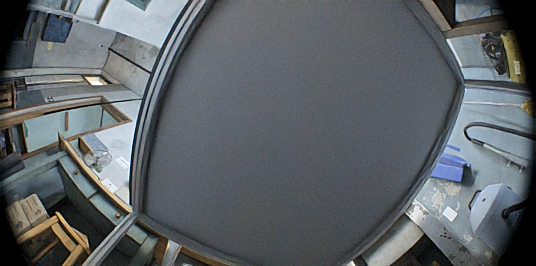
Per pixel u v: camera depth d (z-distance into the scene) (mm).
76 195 477
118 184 1122
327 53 404
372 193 539
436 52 359
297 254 645
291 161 496
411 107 437
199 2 330
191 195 543
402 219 596
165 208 572
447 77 384
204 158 497
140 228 608
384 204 561
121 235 407
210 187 529
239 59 414
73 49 1493
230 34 392
